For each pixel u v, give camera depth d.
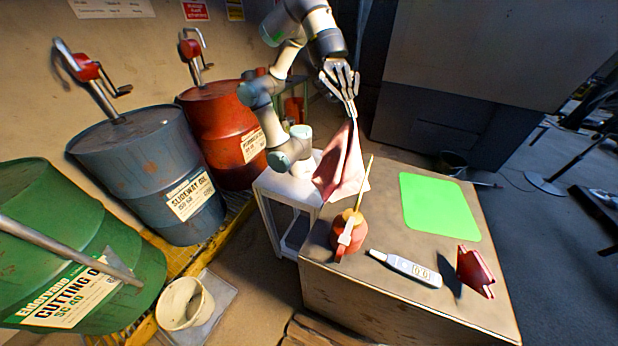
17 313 0.439
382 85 1.929
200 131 1.207
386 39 2.416
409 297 0.340
